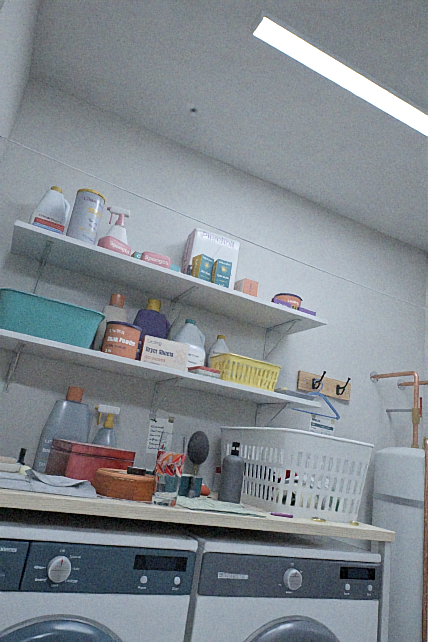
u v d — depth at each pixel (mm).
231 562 1178
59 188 1751
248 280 1968
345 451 1472
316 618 1258
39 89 1919
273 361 2171
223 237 2021
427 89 1669
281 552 1246
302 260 2372
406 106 1711
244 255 2216
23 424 1645
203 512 1156
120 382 1829
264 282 2237
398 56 1558
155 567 1092
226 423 2000
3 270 1717
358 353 2417
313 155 2115
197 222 2135
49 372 1718
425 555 1789
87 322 1532
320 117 1882
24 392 1667
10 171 1800
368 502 2256
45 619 984
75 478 1271
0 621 941
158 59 1724
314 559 1293
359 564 1350
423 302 2722
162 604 1087
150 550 1096
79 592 1022
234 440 1718
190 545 1140
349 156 2084
